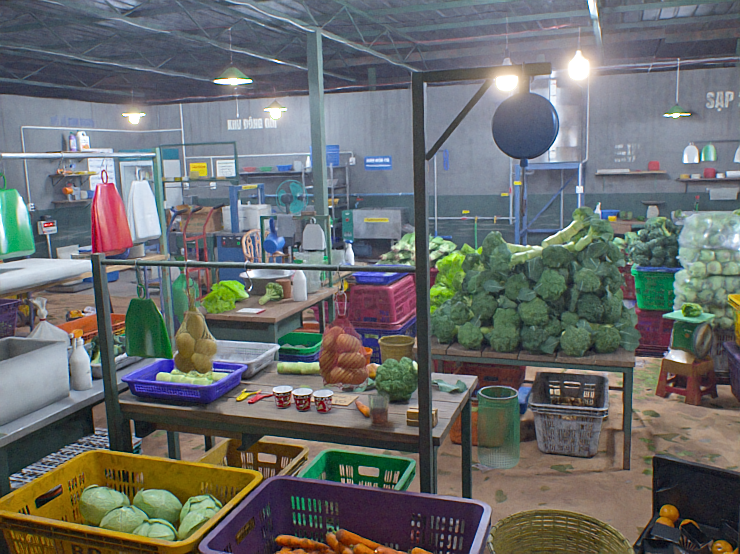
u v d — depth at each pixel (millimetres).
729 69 8363
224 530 1904
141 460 2370
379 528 2086
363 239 10322
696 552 2554
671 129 8684
